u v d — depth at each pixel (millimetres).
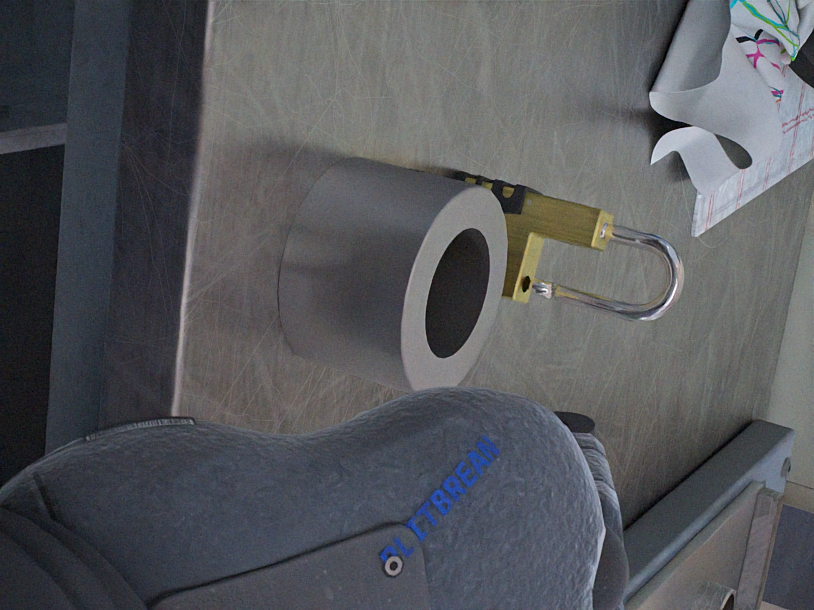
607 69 652
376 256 437
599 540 217
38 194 1290
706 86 701
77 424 485
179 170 406
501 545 203
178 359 419
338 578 190
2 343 1296
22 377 1330
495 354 619
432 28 501
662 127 736
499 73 556
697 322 879
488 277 480
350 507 193
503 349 625
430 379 459
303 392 484
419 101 505
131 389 429
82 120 461
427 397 209
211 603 181
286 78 430
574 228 522
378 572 192
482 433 205
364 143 479
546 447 210
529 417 211
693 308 864
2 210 1255
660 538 841
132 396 429
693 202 813
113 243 423
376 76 476
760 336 1030
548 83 598
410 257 433
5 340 1298
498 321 613
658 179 750
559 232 524
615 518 230
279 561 186
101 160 460
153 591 180
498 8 541
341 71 456
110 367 431
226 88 405
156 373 423
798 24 756
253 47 412
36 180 1283
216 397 439
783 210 1000
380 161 492
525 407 213
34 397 1351
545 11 578
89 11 452
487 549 202
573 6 601
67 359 482
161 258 414
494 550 203
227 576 183
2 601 155
